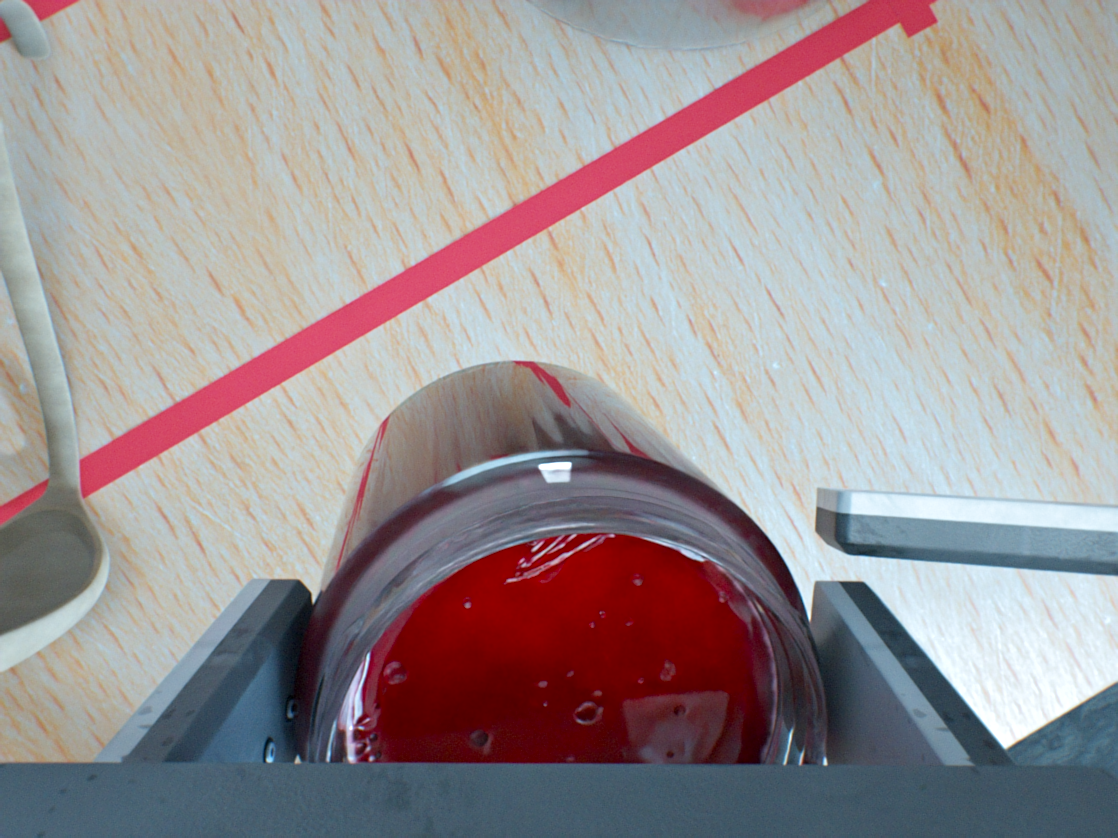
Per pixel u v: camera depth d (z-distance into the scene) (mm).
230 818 67
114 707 460
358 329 466
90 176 465
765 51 473
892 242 473
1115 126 476
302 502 464
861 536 126
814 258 472
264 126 467
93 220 464
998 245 474
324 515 464
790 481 469
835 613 126
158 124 466
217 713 101
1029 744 1200
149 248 465
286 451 464
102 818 67
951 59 475
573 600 125
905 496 125
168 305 464
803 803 69
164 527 462
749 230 471
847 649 121
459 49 470
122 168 465
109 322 464
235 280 465
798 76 473
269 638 119
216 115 467
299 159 467
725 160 472
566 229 469
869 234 473
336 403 465
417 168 468
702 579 126
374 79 469
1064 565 121
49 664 460
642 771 72
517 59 471
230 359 464
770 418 470
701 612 128
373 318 466
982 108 475
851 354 471
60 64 466
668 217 471
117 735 94
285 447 464
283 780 71
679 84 472
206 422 463
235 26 468
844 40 474
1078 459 473
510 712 128
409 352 466
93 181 465
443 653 124
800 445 470
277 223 466
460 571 121
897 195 473
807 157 473
